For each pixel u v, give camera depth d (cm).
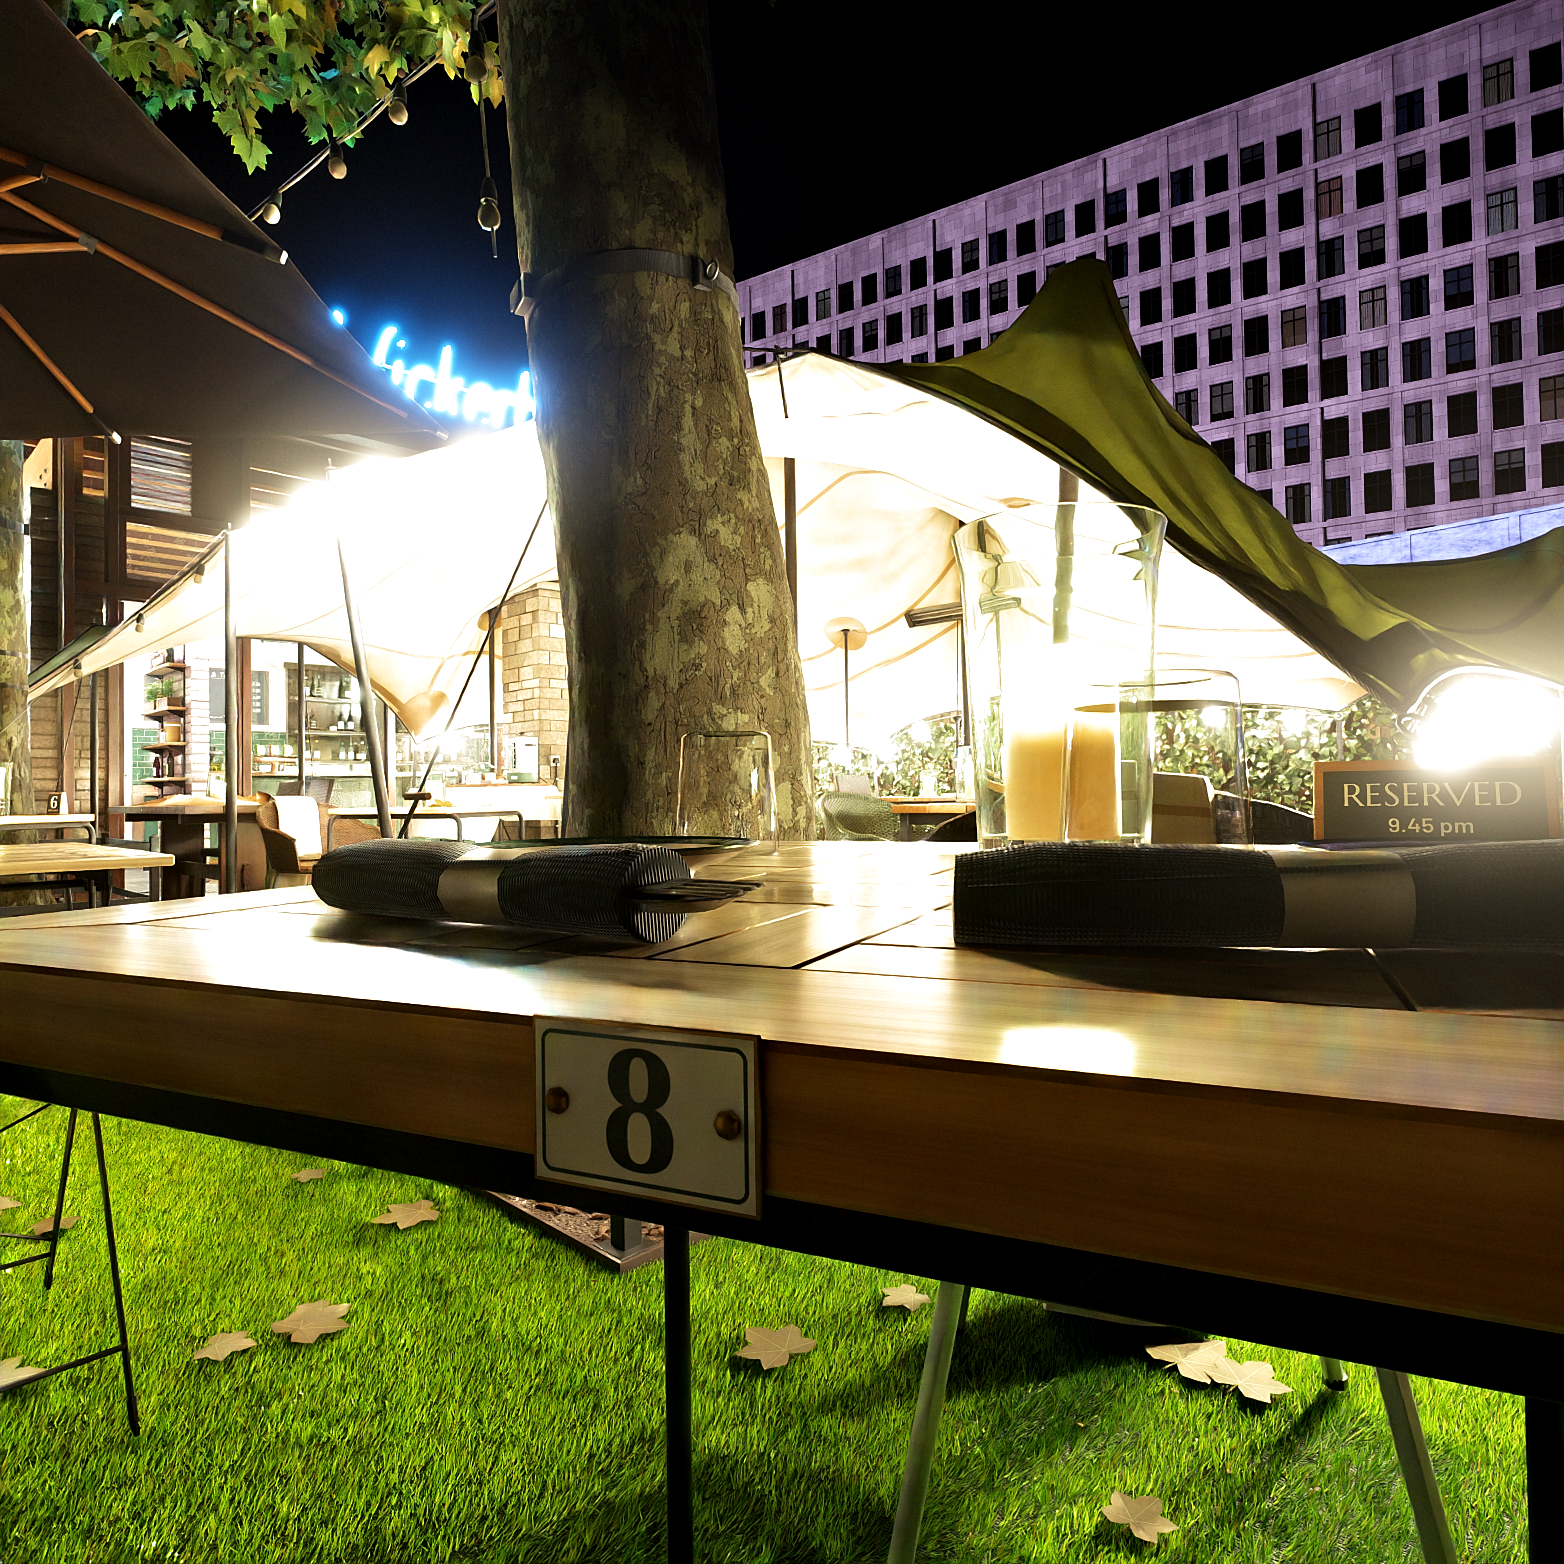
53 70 156.3
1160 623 689.3
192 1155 219.8
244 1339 143.0
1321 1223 14.5
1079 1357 138.2
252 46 577.3
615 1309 151.1
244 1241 178.3
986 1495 110.0
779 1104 18.1
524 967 26.6
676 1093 18.8
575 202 228.5
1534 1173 13.4
